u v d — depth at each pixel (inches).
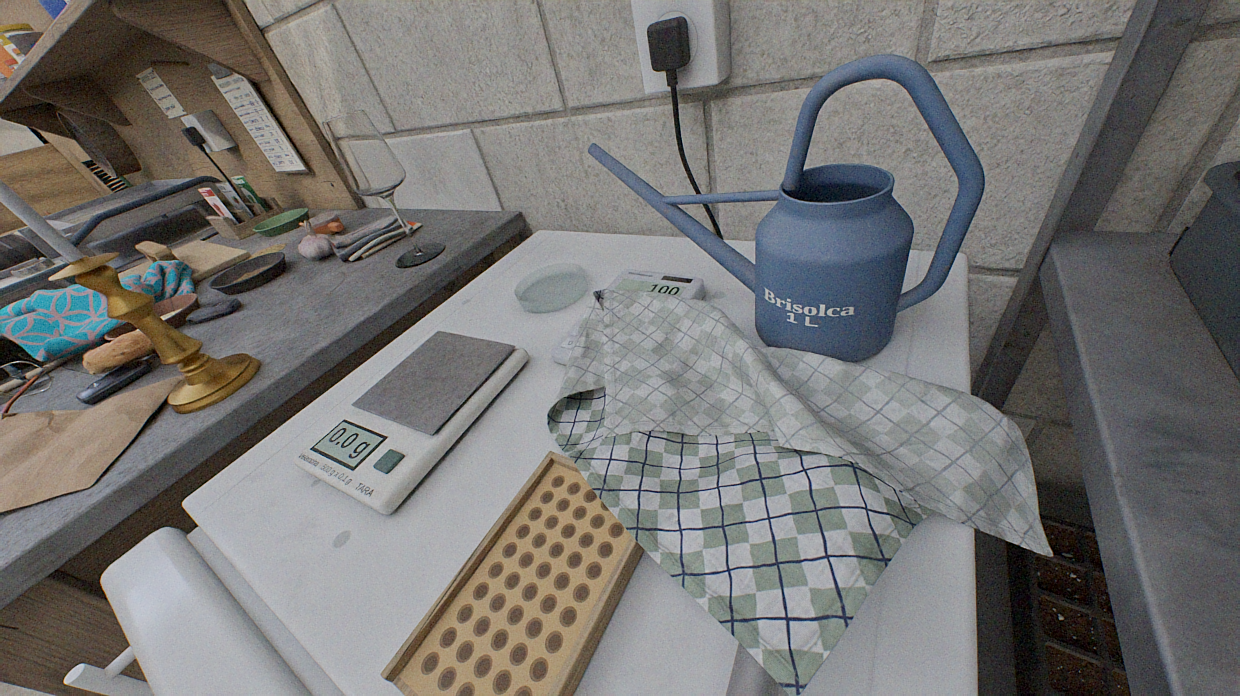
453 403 13.89
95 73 48.97
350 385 17.65
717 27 15.68
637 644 8.43
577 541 9.83
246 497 13.89
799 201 11.03
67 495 15.32
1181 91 12.30
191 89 39.94
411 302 23.33
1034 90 13.72
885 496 8.62
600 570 9.22
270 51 31.44
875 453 9.99
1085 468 9.70
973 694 6.94
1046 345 18.26
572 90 21.76
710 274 18.42
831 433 9.73
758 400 12.22
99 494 14.98
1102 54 12.63
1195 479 8.26
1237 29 11.34
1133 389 9.93
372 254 28.51
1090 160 13.71
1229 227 10.53
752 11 16.10
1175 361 10.26
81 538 14.57
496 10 21.13
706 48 16.01
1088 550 17.73
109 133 56.87
